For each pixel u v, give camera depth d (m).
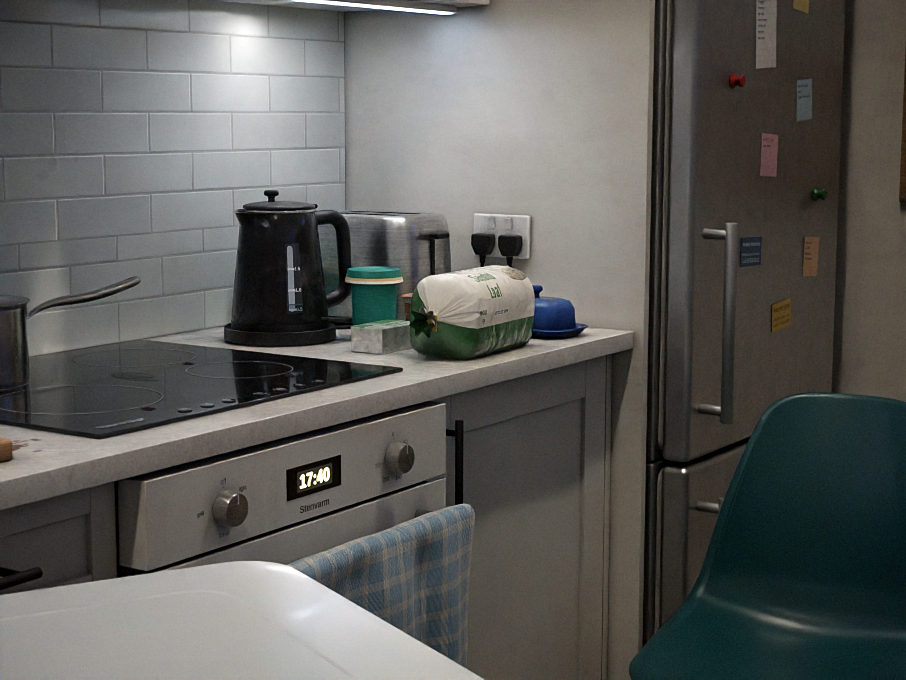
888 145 3.414
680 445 2.760
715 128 2.744
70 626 1.011
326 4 2.804
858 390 3.512
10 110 2.373
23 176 2.402
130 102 2.571
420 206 2.962
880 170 3.430
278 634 0.996
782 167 2.998
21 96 2.388
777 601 2.705
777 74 2.944
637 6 2.674
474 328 2.400
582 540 2.741
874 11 3.398
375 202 3.018
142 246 2.618
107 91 2.529
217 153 2.749
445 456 2.288
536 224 2.830
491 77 2.846
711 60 2.709
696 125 2.685
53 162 2.448
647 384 2.782
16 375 2.131
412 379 2.244
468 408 2.407
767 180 2.945
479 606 2.492
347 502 2.104
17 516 1.696
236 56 2.770
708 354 2.793
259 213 2.556
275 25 2.848
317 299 2.590
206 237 2.743
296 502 2.015
